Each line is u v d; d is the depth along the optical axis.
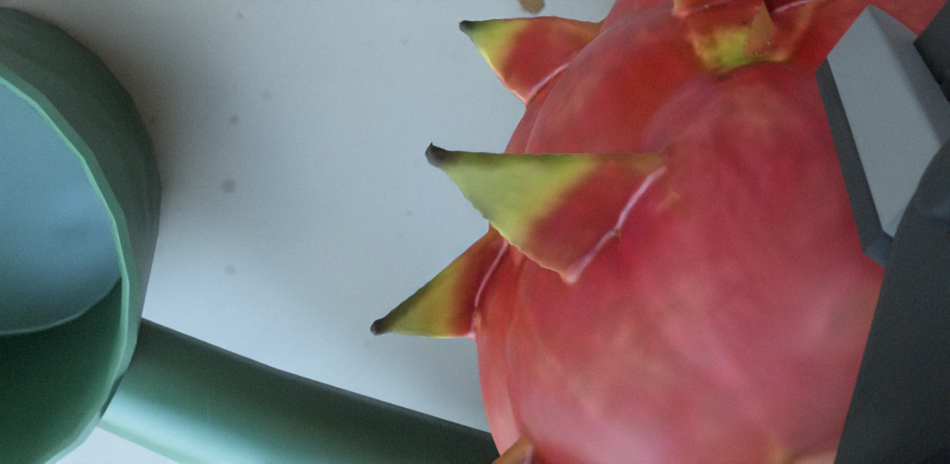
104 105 0.173
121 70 0.195
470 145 0.201
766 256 0.095
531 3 0.192
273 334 0.213
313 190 0.203
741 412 0.097
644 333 0.102
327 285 0.210
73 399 0.178
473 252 0.133
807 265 0.094
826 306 0.093
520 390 0.117
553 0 0.193
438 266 0.209
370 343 0.214
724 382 0.098
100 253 0.202
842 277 0.092
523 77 0.150
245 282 0.209
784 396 0.095
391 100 0.198
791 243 0.094
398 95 0.198
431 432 0.190
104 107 0.173
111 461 0.222
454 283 0.133
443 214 0.205
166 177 0.202
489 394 0.131
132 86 0.196
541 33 0.147
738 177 0.099
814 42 0.115
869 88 0.073
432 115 0.199
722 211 0.098
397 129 0.200
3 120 0.193
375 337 0.214
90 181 0.155
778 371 0.095
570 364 0.109
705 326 0.098
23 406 0.186
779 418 0.095
